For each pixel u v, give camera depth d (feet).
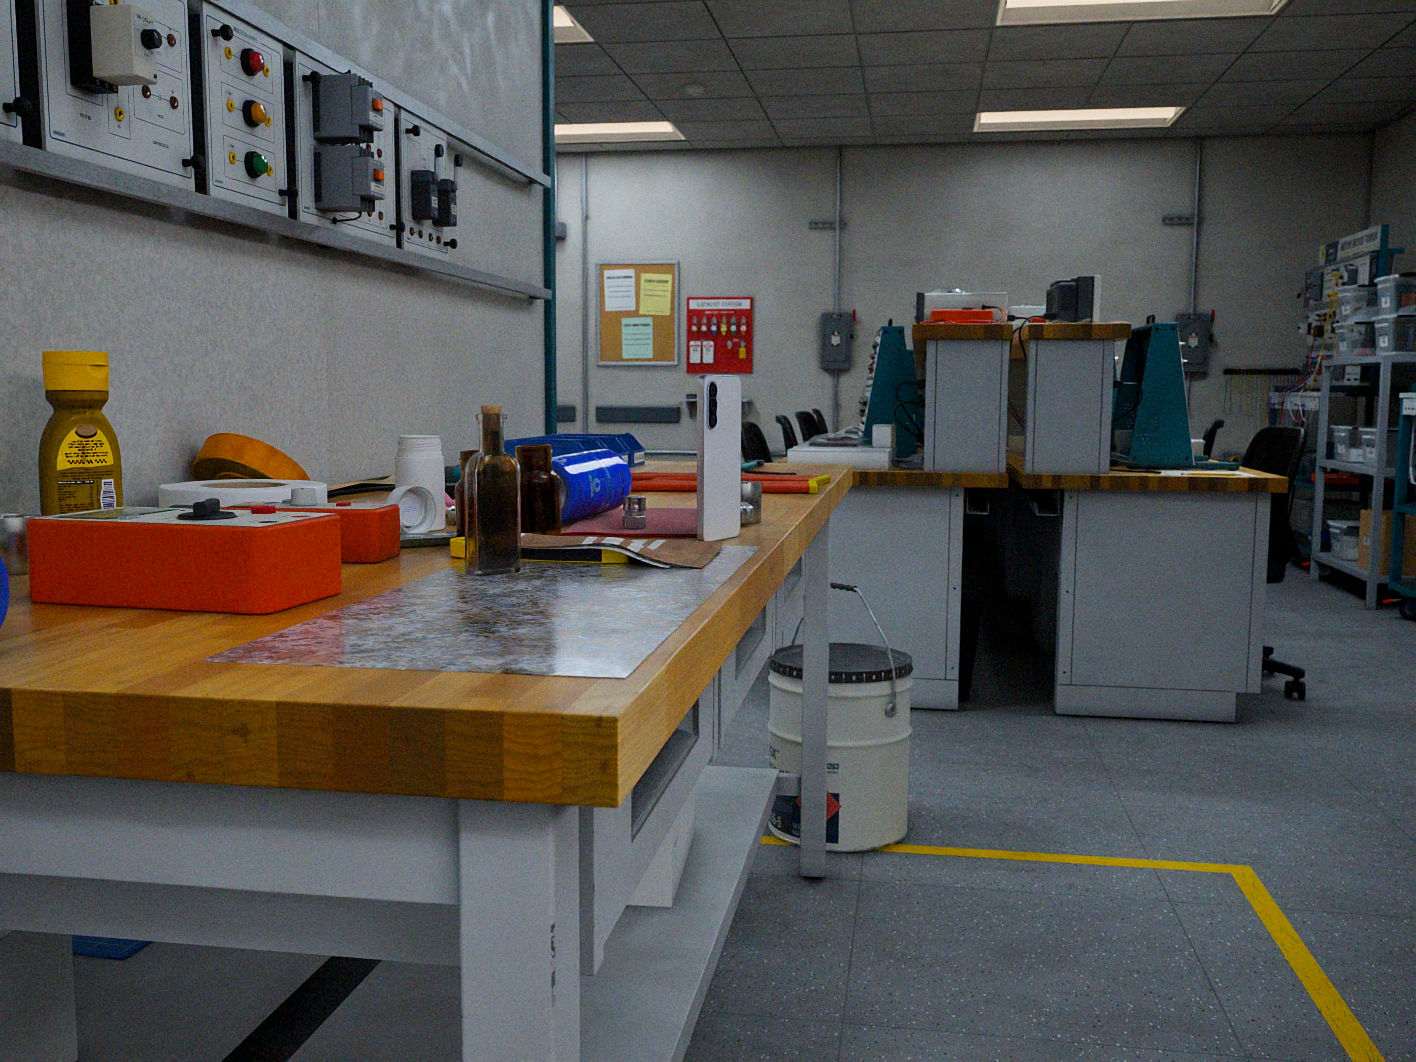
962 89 23.113
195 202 4.339
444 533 4.133
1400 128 25.205
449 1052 5.070
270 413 5.111
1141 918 8.186
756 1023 6.800
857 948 7.722
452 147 7.008
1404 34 19.417
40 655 2.352
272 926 2.478
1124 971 7.435
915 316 13.697
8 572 3.348
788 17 18.719
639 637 2.542
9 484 3.652
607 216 29.507
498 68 7.728
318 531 2.958
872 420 14.652
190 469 4.558
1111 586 13.062
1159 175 27.478
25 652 2.378
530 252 8.445
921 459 13.211
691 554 3.728
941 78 22.310
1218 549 12.853
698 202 29.134
